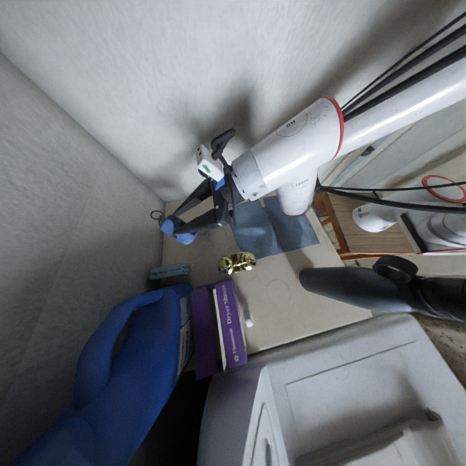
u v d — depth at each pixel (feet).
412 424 0.782
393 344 0.977
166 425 0.920
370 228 1.577
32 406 0.411
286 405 0.835
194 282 1.170
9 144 0.471
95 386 0.398
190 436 1.160
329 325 1.029
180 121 0.836
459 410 0.826
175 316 0.736
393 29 0.661
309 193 0.667
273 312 1.067
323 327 1.023
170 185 1.346
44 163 0.556
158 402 0.511
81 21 0.476
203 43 0.577
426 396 0.854
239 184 0.556
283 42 0.624
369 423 0.801
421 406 0.834
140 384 0.463
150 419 0.469
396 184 2.948
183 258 1.270
